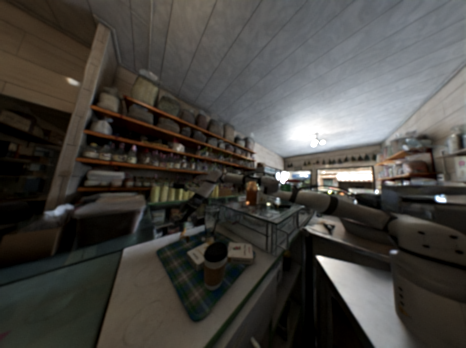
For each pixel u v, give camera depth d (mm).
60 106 953
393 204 516
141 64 1227
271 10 808
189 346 158
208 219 422
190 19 870
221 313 199
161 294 228
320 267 421
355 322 250
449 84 1253
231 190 2344
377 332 224
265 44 1006
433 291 211
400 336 219
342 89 1435
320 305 409
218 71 1269
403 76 1238
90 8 835
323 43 982
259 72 1261
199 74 1314
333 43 979
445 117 1314
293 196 402
